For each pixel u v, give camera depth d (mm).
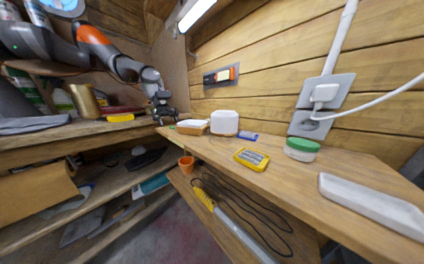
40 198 305
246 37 327
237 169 176
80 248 477
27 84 470
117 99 811
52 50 403
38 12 447
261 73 326
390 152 193
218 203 412
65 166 339
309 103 227
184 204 831
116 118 414
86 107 378
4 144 234
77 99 360
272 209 382
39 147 287
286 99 296
